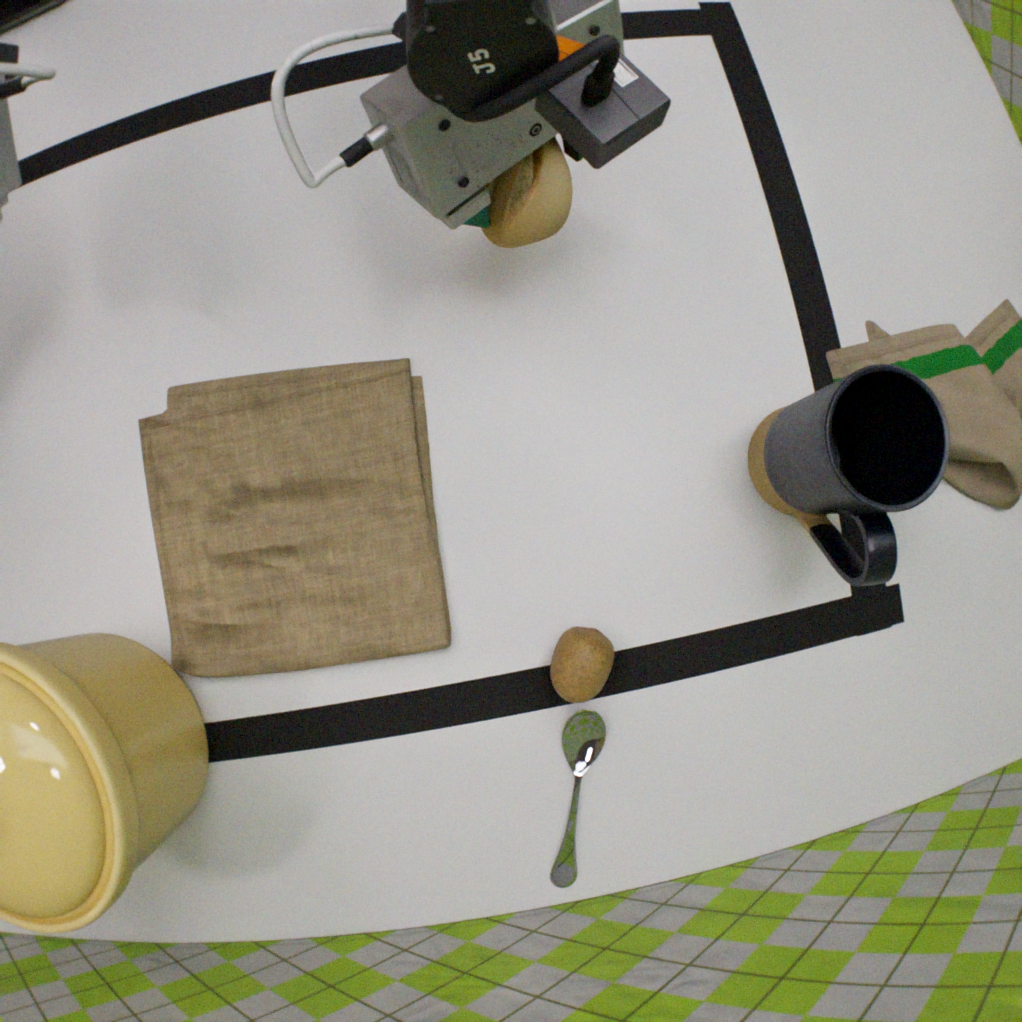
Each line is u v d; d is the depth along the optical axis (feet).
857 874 1.540
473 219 1.441
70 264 1.844
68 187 1.853
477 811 1.794
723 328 1.839
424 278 1.842
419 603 1.787
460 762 1.799
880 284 1.846
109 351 1.835
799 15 1.878
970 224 1.855
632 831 1.793
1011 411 1.706
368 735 1.800
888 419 1.534
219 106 1.861
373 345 1.836
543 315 1.839
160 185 1.852
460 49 0.890
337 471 1.809
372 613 1.794
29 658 1.235
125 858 1.200
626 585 1.816
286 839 1.789
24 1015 1.294
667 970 1.372
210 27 1.872
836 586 1.816
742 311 1.841
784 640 1.810
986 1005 0.885
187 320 1.838
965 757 1.799
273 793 1.794
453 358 1.835
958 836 1.529
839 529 1.822
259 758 1.797
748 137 1.859
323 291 1.841
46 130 1.861
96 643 1.571
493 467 1.825
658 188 1.853
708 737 1.802
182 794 1.543
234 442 1.811
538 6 0.865
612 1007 1.278
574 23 1.162
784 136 1.861
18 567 1.813
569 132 1.067
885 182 1.858
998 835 1.447
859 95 1.868
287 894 1.783
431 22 0.844
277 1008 1.419
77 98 1.865
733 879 1.707
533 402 1.831
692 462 1.827
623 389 1.833
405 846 1.790
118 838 1.188
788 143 1.860
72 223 1.849
